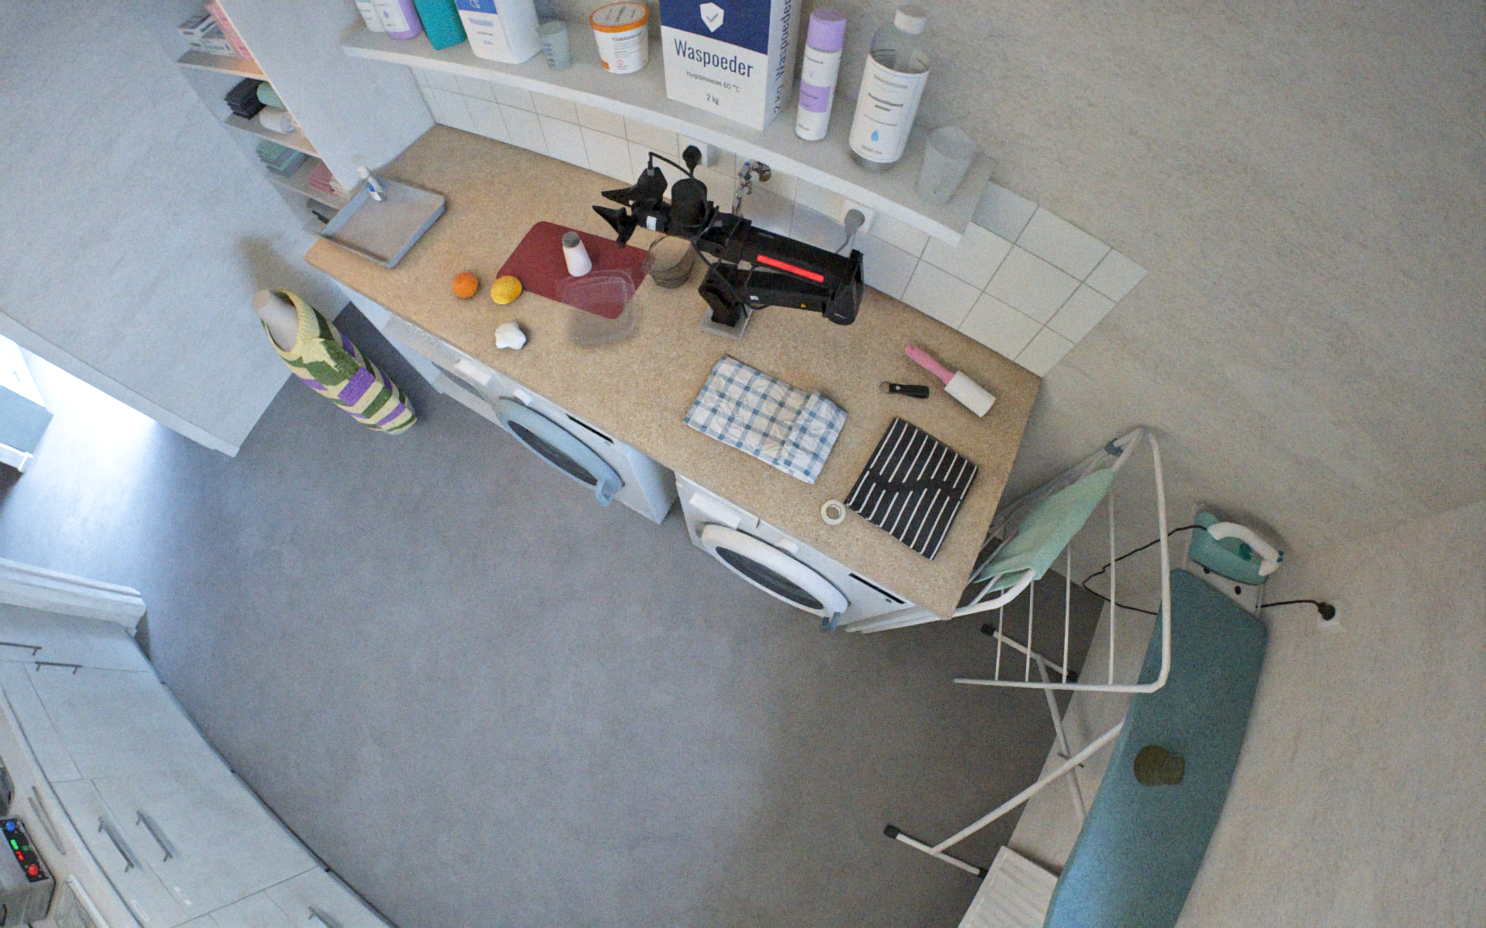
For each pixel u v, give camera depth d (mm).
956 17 599
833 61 631
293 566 1892
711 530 1392
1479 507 540
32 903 609
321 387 1570
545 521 1969
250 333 1870
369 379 1671
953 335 1168
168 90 1068
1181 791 866
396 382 2154
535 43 835
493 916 1517
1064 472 1283
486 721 1739
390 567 1903
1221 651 958
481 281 1208
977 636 1846
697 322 1168
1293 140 446
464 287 1150
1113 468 937
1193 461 1046
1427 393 525
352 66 1076
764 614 1873
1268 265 605
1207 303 734
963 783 1683
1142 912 788
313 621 1826
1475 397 454
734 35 637
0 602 1102
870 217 977
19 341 969
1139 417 1054
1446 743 460
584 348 1146
